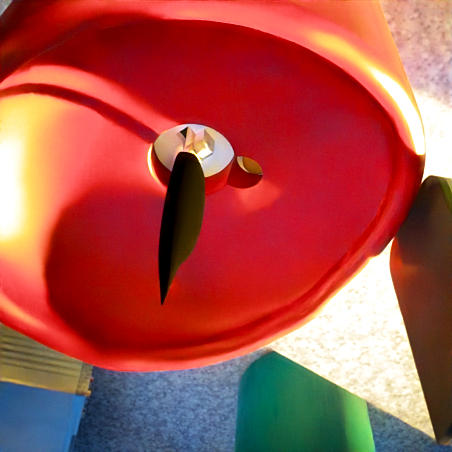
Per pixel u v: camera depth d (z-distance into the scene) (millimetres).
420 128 118
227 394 438
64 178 128
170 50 119
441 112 220
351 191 133
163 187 132
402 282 132
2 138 118
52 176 127
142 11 95
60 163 127
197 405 441
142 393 434
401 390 271
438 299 118
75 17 95
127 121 125
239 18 98
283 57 118
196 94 124
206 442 455
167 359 135
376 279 247
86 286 135
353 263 138
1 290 122
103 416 441
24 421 375
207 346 137
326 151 129
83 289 134
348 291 249
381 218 134
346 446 366
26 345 382
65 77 117
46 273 131
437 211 125
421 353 120
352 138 127
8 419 373
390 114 114
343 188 133
